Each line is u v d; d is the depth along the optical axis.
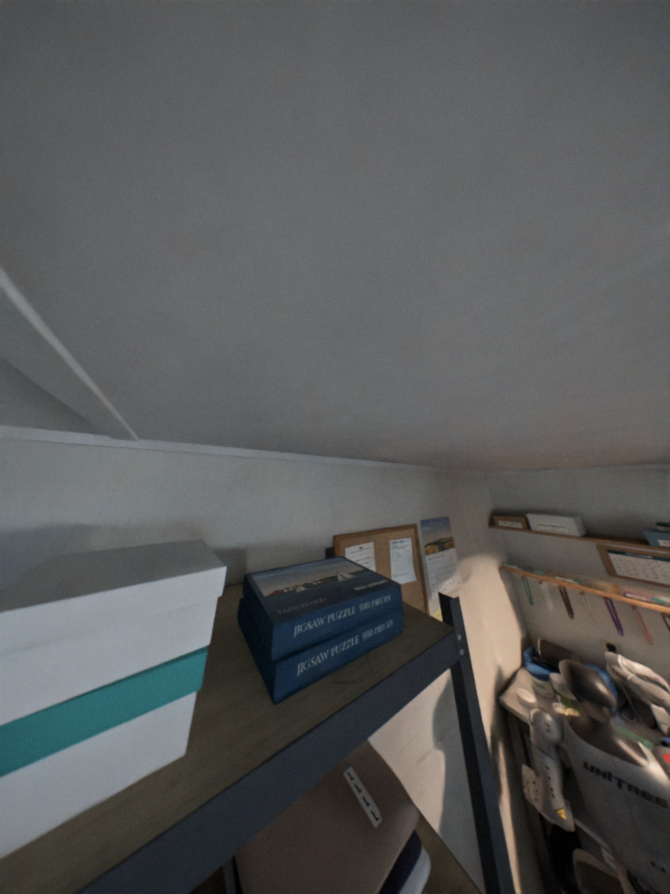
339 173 0.083
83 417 0.364
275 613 0.311
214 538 0.596
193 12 0.055
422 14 0.055
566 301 0.140
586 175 0.084
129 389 0.273
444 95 0.067
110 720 0.191
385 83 0.065
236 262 0.117
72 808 0.171
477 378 0.240
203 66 0.062
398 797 0.339
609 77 0.064
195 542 0.397
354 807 0.332
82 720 0.183
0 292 0.127
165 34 0.058
